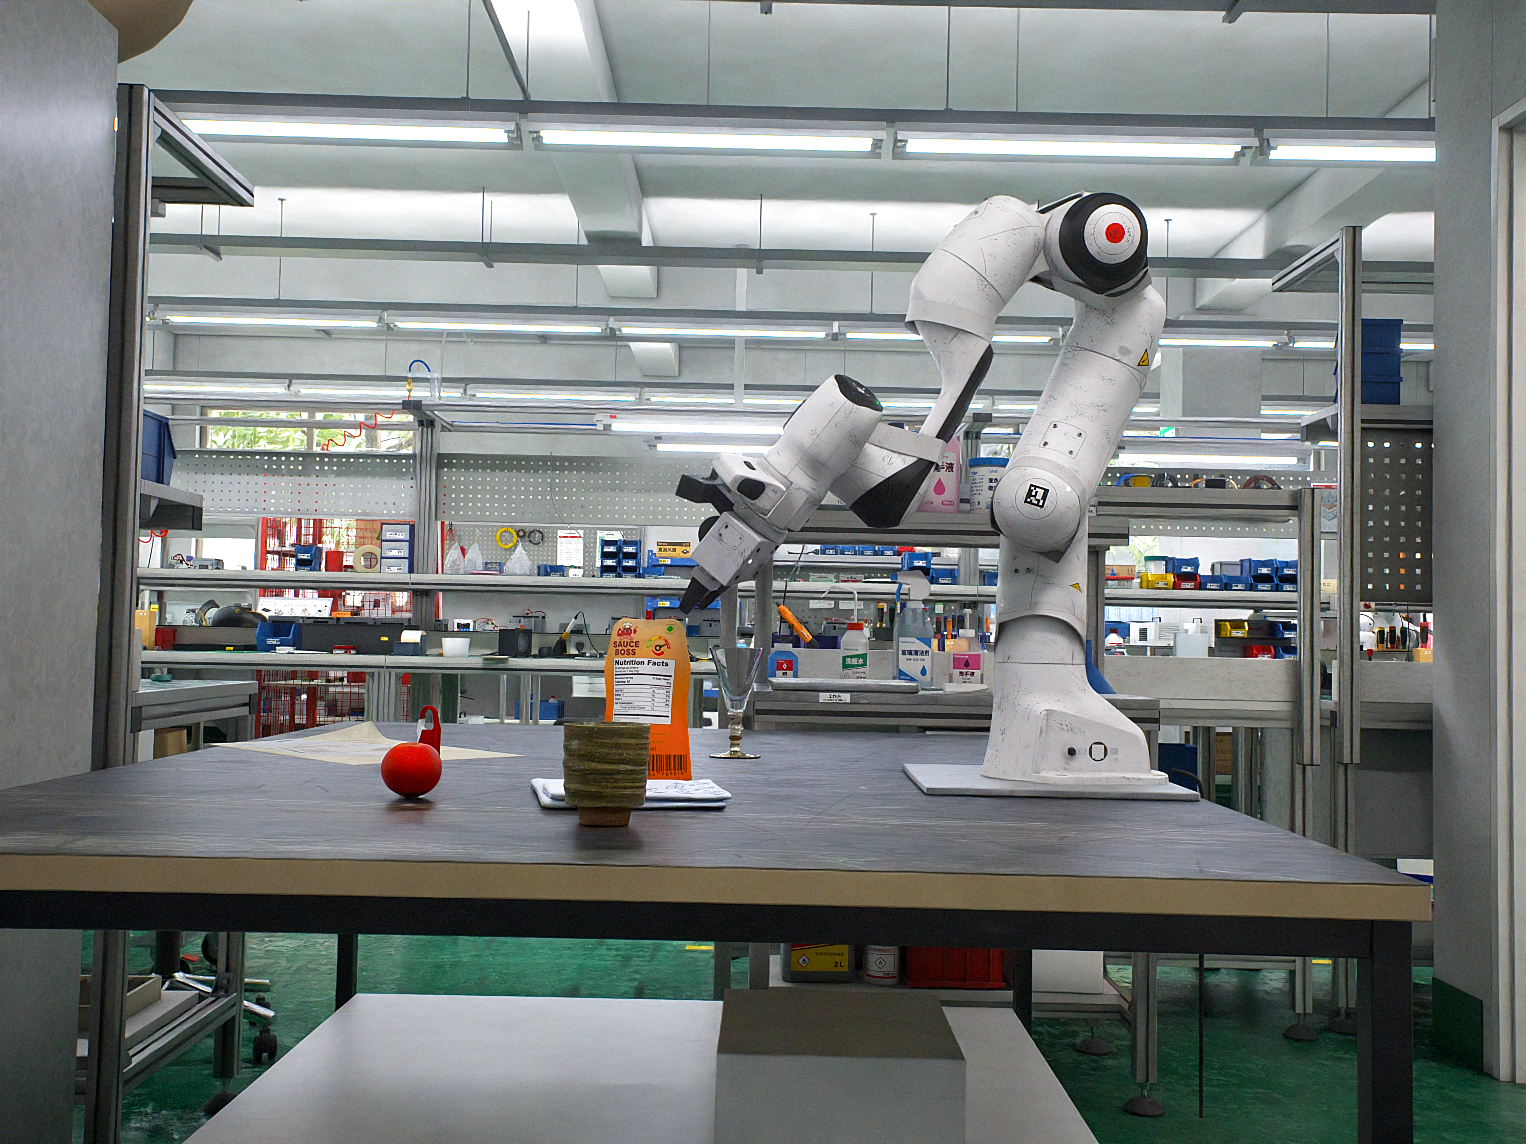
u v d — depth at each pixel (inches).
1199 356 369.35
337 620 267.66
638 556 256.95
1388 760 147.07
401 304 326.66
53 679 82.07
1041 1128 81.94
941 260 69.76
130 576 89.43
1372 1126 44.26
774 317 327.13
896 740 101.61
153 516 99.71
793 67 246.04
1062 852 48.98
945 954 118.66
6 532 76.63
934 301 69.45
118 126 90.05
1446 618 135.81
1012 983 119.29
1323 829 148.43
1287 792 158.40
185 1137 104.27
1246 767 166.57
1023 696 70.49
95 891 44.50
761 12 190.00
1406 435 141.64
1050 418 70.75
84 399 85.10
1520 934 125.20
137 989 100.86
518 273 372.24
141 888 44.43
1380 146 198.58
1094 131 200.88
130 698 89.83
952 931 44.56
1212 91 253.36
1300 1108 116.05
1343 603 139.47
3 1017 77.63
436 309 326.67
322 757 78.86
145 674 255.08
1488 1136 110.79
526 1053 94.25
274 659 231.12
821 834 52.10
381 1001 106.73
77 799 58.34
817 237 349.38
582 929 44.66
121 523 88.99
